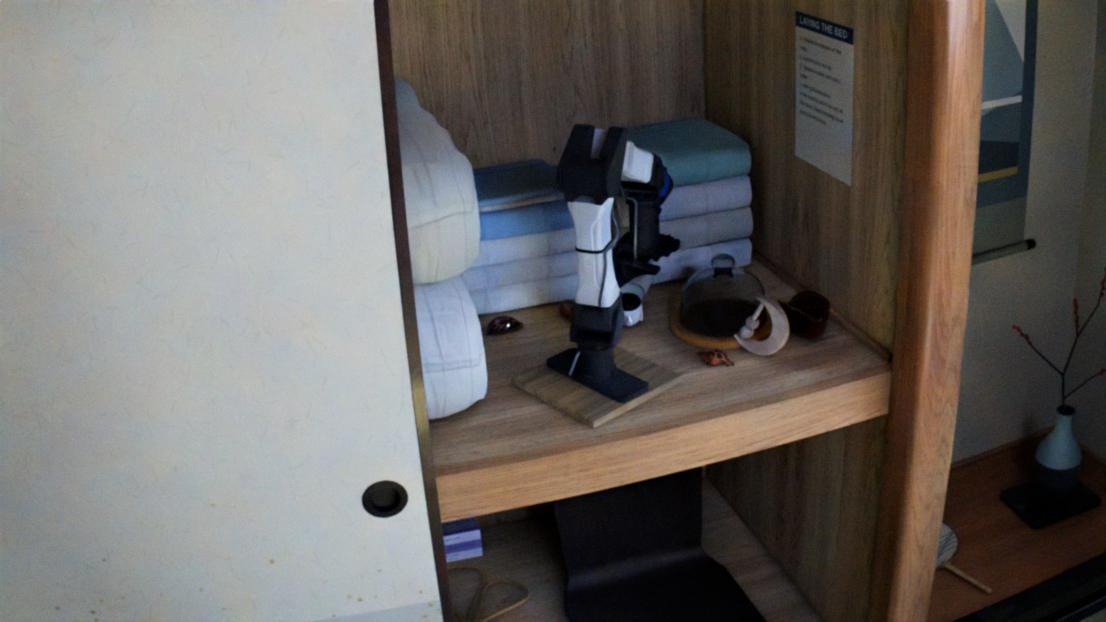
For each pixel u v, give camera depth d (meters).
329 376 1.369
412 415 1.415
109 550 1.301
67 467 1.267
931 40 1.597
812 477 2.114
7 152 1.193
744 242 2.242
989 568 2.082
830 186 1.979
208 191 1.283
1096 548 2.082
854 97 1.873
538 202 2.111
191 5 1.244
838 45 1.910
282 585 1.391
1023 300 2.478
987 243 2.396
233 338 1.319
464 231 1.608
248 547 1.366
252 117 1.288
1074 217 2.491
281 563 1.386
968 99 1.613
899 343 1.735
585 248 1.737
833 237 1.980
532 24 2.349
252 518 1.362
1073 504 2.244
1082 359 2.504
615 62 2.425
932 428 1.708
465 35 2.305
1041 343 2.529
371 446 1.403
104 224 1.245
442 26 2.286
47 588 1.277
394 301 1.382
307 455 1.375
